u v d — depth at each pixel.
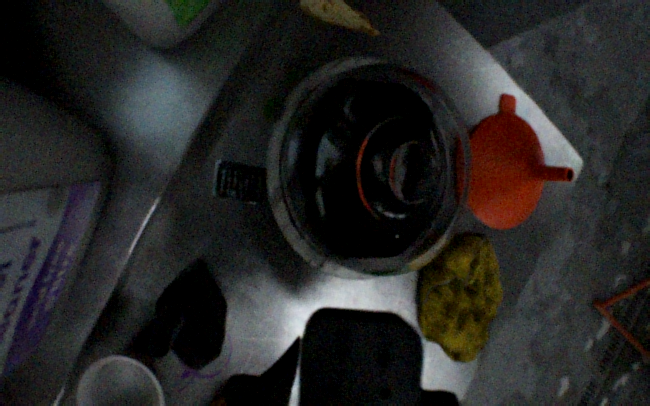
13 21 0.283
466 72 0.423
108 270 0.317
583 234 1.570
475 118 0.429
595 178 1.559
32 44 0.288
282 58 0.381
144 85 0.311
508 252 0.454
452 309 0.411
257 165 0.385
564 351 1.606
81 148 0.246
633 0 1.532
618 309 1.659
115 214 0.315
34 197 0.186
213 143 0.375
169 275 0.376
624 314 1.674
